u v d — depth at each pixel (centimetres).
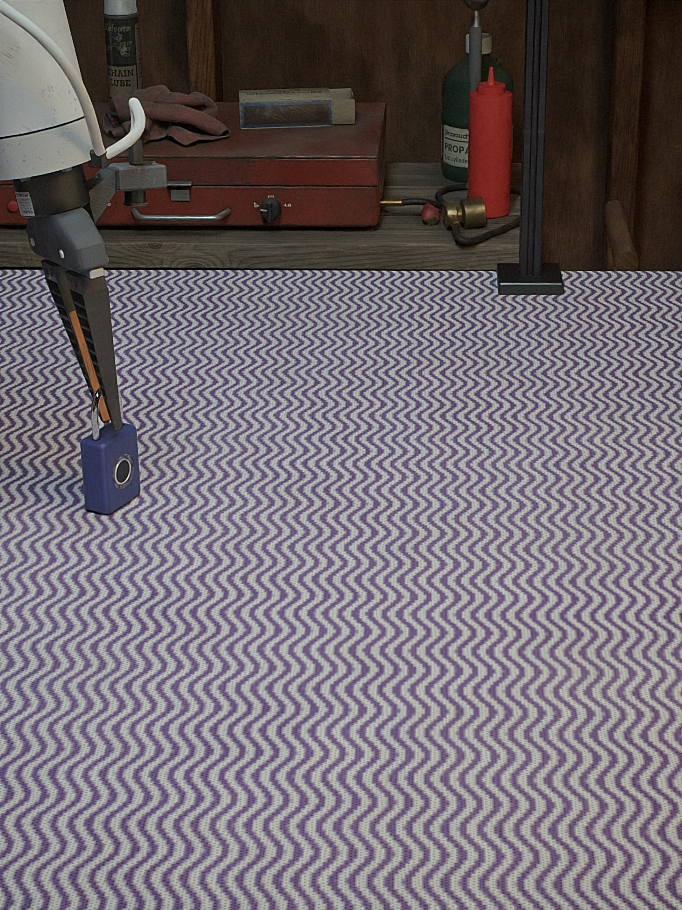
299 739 105.5
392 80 273.7
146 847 96.5
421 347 161.0
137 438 144.2
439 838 96.8
